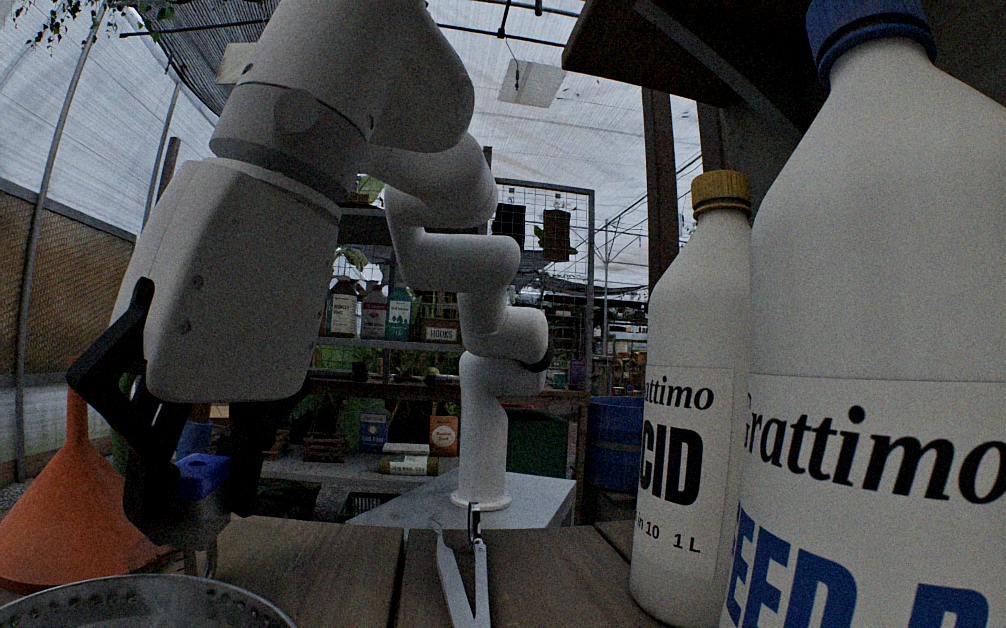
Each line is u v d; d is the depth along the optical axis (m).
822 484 0.062
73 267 2.143
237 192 0.146
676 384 0.189
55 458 0.164
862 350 0.059
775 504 0.073
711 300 0.179
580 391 1.857
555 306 13.245
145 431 0.138
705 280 0.184
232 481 0.199
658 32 0.283
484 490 0.786
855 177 0.061
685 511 0.177
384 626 0.173
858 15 0.073
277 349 0.189
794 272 0.074
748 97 0.268
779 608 0.066
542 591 0.216
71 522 0.149
